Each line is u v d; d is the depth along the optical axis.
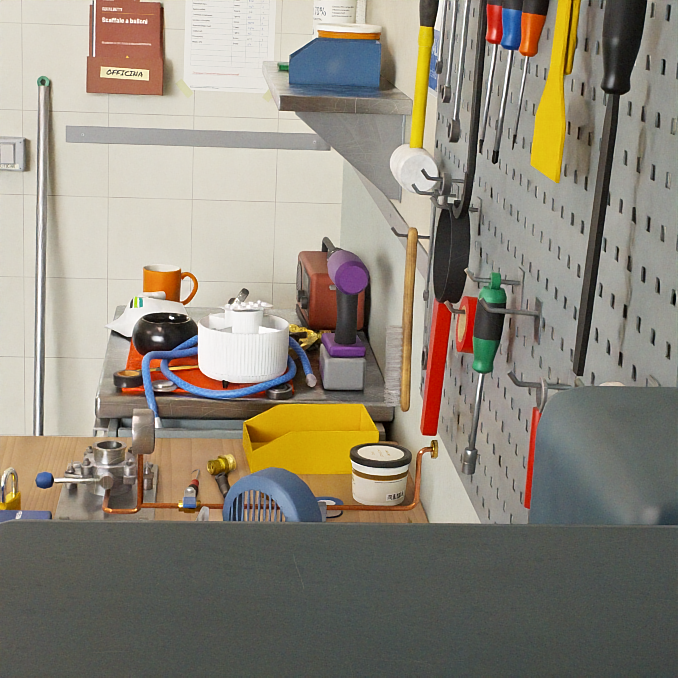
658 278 1.164
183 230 3.716
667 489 0.505
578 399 0.607
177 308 3.020
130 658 0.365
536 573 0.426
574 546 0.446
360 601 0.402
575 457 0.567
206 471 2.424
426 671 0.365
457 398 1.933
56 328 3.750
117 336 3.009
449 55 1.834
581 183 1.331
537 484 0.618
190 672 0.360
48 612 0.388
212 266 3.744
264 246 3.742
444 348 1.833
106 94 3.618
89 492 2.277
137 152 3.659
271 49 3.623
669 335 1.076
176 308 3.019
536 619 0.396
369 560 0.429
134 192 3.682
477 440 1.792
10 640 0.372
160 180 3.680
